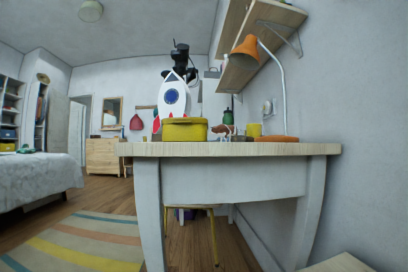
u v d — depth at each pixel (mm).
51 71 2711
